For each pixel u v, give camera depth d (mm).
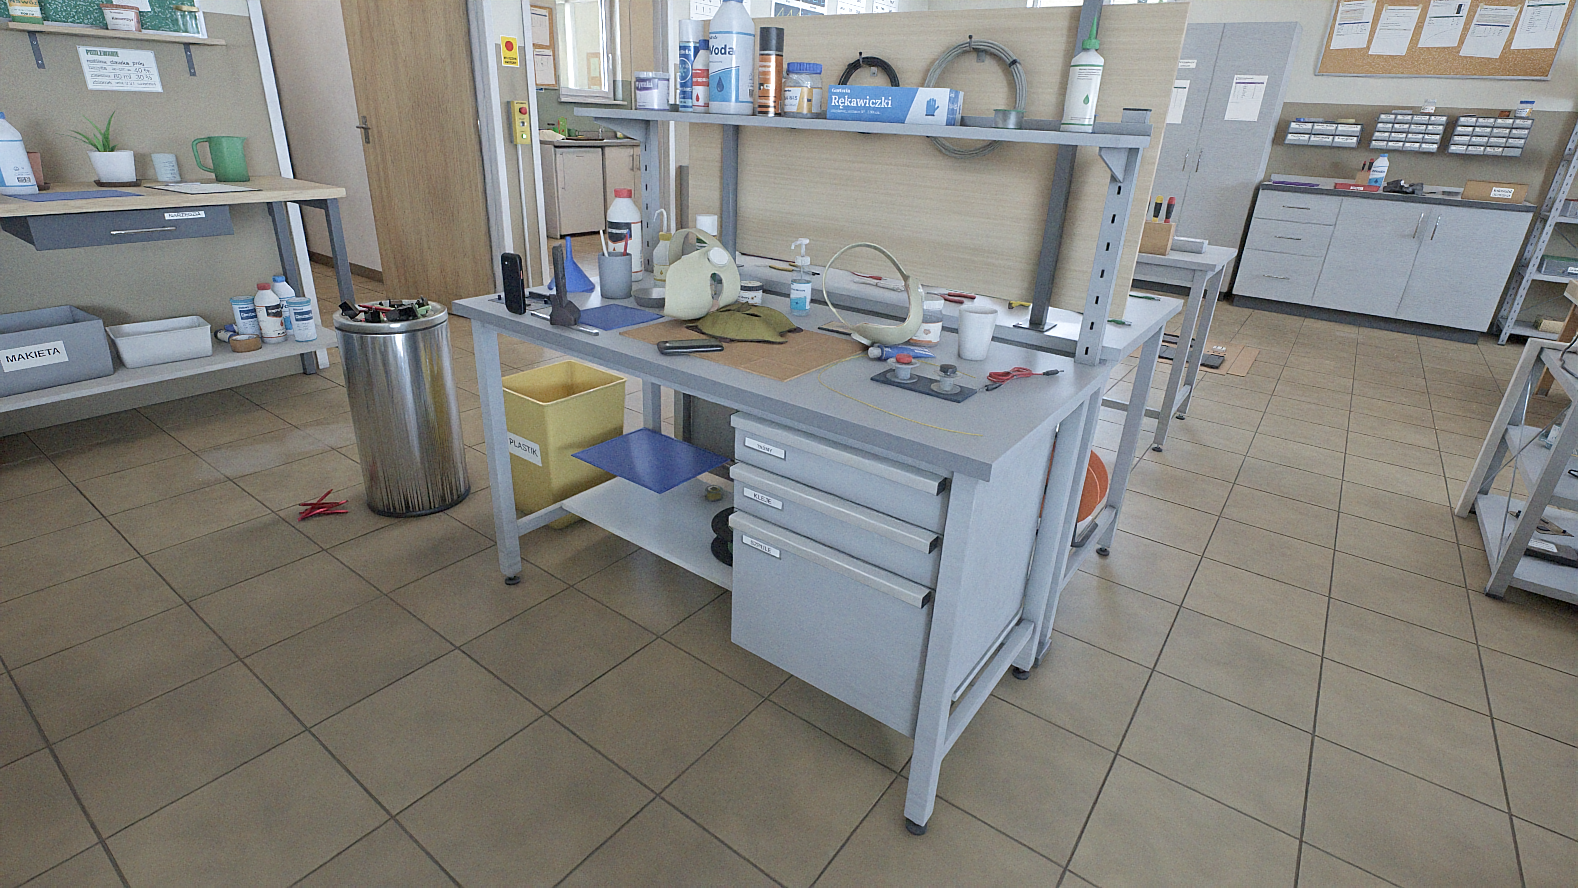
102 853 1245
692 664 1748
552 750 1495
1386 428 3414
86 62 2614
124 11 2567
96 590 1896
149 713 1532
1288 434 3288
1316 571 2247
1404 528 2525
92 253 2762
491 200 4055
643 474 1949
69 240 2278
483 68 3804
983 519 1290
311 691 1611
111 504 2289
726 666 1747
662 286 1878
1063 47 1500
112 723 1502
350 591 1944
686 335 1525
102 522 2193
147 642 1728
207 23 2854
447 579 2013
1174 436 3205
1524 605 2127
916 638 1241
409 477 2253
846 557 1277
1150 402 3597
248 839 1284
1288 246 5384
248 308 2998
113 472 2479
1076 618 1979
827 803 1409
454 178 4111
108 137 2593
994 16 1560
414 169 4256
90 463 2531
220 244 3075
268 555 2077
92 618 1796
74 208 2254
